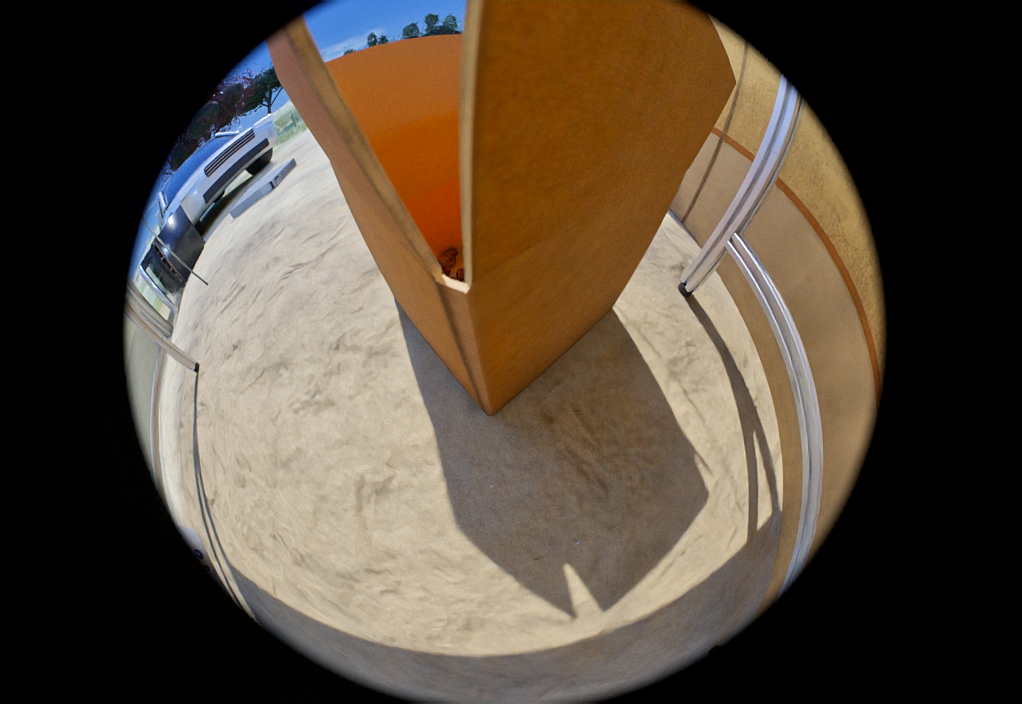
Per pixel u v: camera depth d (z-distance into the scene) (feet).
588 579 0.768
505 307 0.427
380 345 1.377
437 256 1.595
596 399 1.257
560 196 0.273
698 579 0.592
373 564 0.763
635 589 0.678
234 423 1.008
